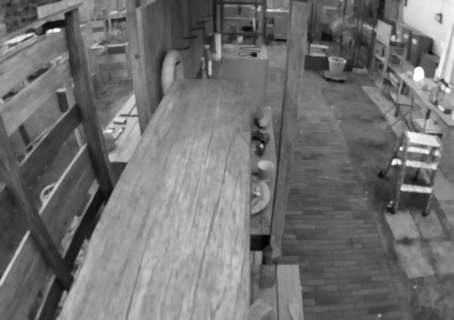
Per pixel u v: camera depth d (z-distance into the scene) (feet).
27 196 3.928
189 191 1.994
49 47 4.535
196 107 2.980
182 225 1.753
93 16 28.802
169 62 4.189
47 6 29.470
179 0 5.182
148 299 1.347
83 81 5.586
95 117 6.527
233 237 1.688
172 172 2.152
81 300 1.296
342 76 19.862
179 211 1.844
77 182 5.975
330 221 9.803
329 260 8.521
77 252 5.843
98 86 19.168
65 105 15.854
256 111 9.626
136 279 1.436
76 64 5.352
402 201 10.448
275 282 5.064
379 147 13.341
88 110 5.925
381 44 30.735
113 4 29.992
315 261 8.518
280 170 4.529
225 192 1.992
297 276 5.156
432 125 11.923
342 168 12.147
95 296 1.327
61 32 4.835
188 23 6.189
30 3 33.942
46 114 15.865
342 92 18.410
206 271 1.500
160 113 2.878
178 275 1.473
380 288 7.593
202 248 1.621
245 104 3.042
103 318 1.233
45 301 4.402
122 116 9.776
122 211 1.826
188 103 3.053
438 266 7.958
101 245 1.598
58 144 5.198
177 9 5.116
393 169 12.042
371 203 10.454
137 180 2.073
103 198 7.248
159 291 1.389
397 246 8.791
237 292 1.402
